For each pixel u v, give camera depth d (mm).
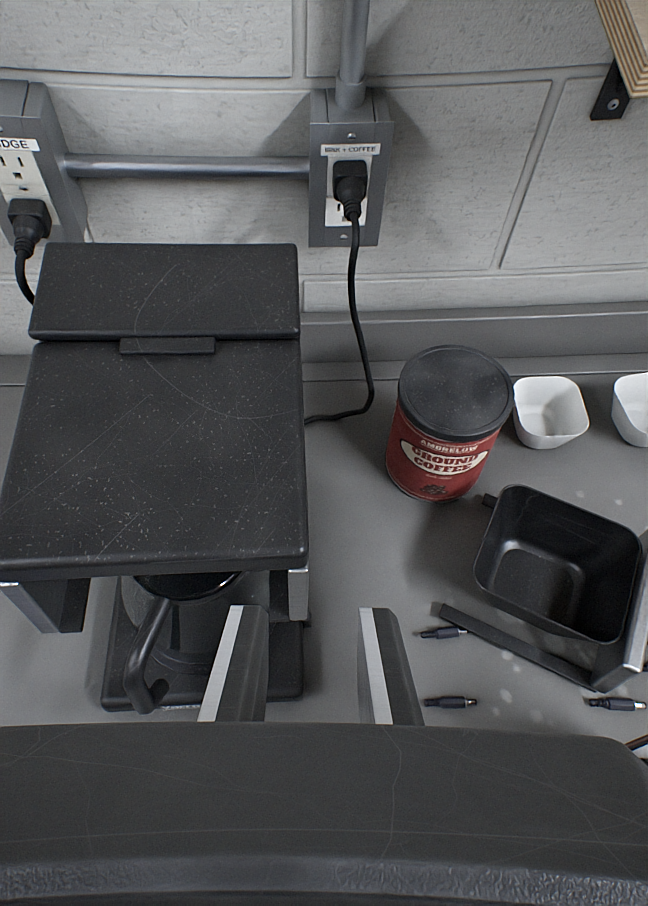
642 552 641
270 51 553
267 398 437
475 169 646
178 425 425
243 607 169
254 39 546
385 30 545
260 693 149
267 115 595
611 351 840
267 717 622
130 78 572
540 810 94
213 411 431
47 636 658
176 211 670
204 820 91
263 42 548
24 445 415
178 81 574
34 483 402
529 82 587
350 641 658
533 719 627
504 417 631
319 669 644
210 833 90
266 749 102
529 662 652
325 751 102
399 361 837
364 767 99
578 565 694
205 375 445
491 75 582
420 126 609
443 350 673
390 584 688
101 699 603
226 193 655
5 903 86
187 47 550
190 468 409
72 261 481
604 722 629
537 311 787
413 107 595
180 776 98
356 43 526
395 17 539
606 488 750
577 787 98
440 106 596
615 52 374
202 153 621
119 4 527
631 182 670
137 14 532
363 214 619
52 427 422
